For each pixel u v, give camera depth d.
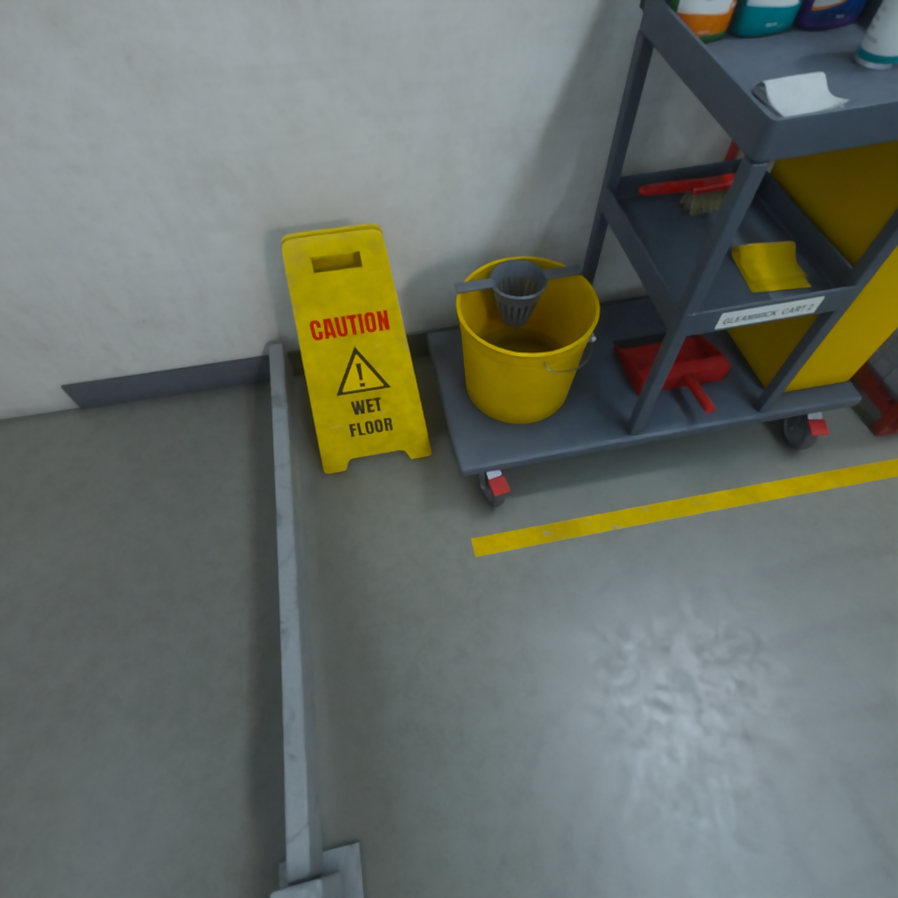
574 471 1.547
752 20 0.975
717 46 0.986
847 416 1.635
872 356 1.622
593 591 1.365
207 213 1.279
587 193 1.431
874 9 0.994
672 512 1.476
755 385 1.457
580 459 1.568
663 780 1.155
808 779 1.156
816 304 1.101
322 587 1.379
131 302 1.428
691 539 1.435
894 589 1.362
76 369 1.569
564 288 1.346
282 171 1.235
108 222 1.255
